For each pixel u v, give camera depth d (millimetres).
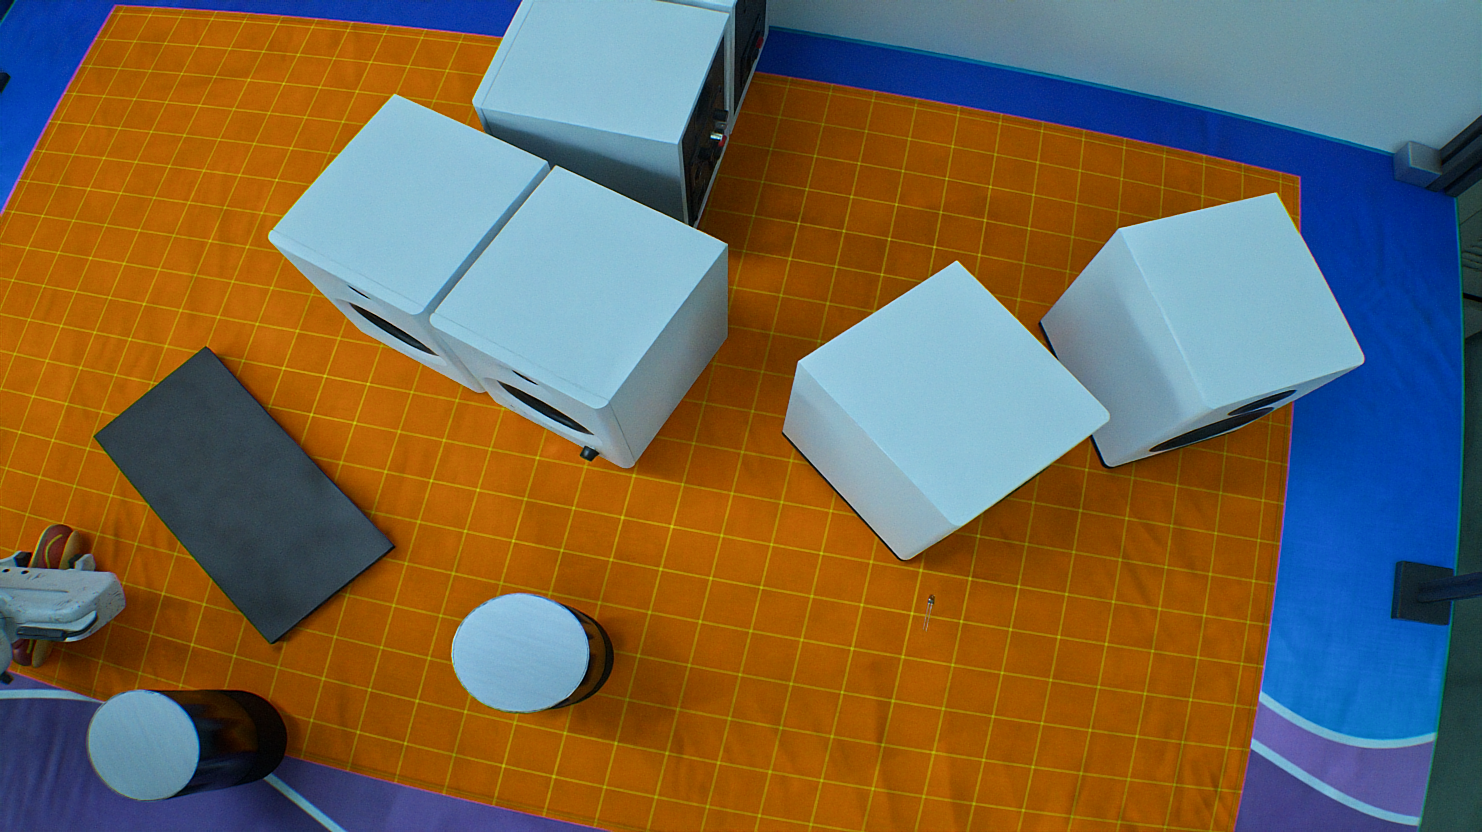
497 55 806
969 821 842
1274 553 910
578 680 701
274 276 989
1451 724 1413
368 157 778
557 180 771
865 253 997
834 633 891
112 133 1042
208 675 874
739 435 943
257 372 960
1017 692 875
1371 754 853
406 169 775
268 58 1068
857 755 859
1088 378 901
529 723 866
